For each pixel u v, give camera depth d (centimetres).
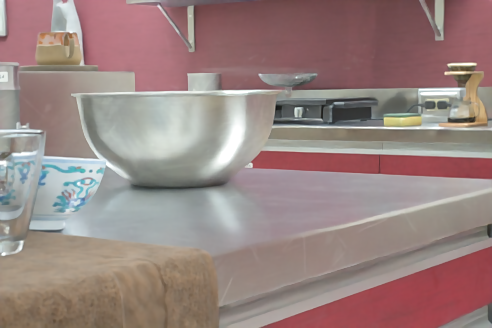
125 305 62.2
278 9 357.4
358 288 91.6
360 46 337.8
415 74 326.0
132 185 120.7
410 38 326.2
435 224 99.2
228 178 119.4
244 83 369.1
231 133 112.3
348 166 272.0
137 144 111.3
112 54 409.7
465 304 110.7
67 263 65.9
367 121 303.3
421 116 290.6
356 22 338.1
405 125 267.5
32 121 139.0
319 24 347.2
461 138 248.8
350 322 90.6
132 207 98.8
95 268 63.3
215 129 111.1
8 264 66.0
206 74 346.2
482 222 108.5
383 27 332.0
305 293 87.4
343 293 89.5
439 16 318.7
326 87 347.3
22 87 137.4
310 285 88.1
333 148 276.5
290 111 294.5
